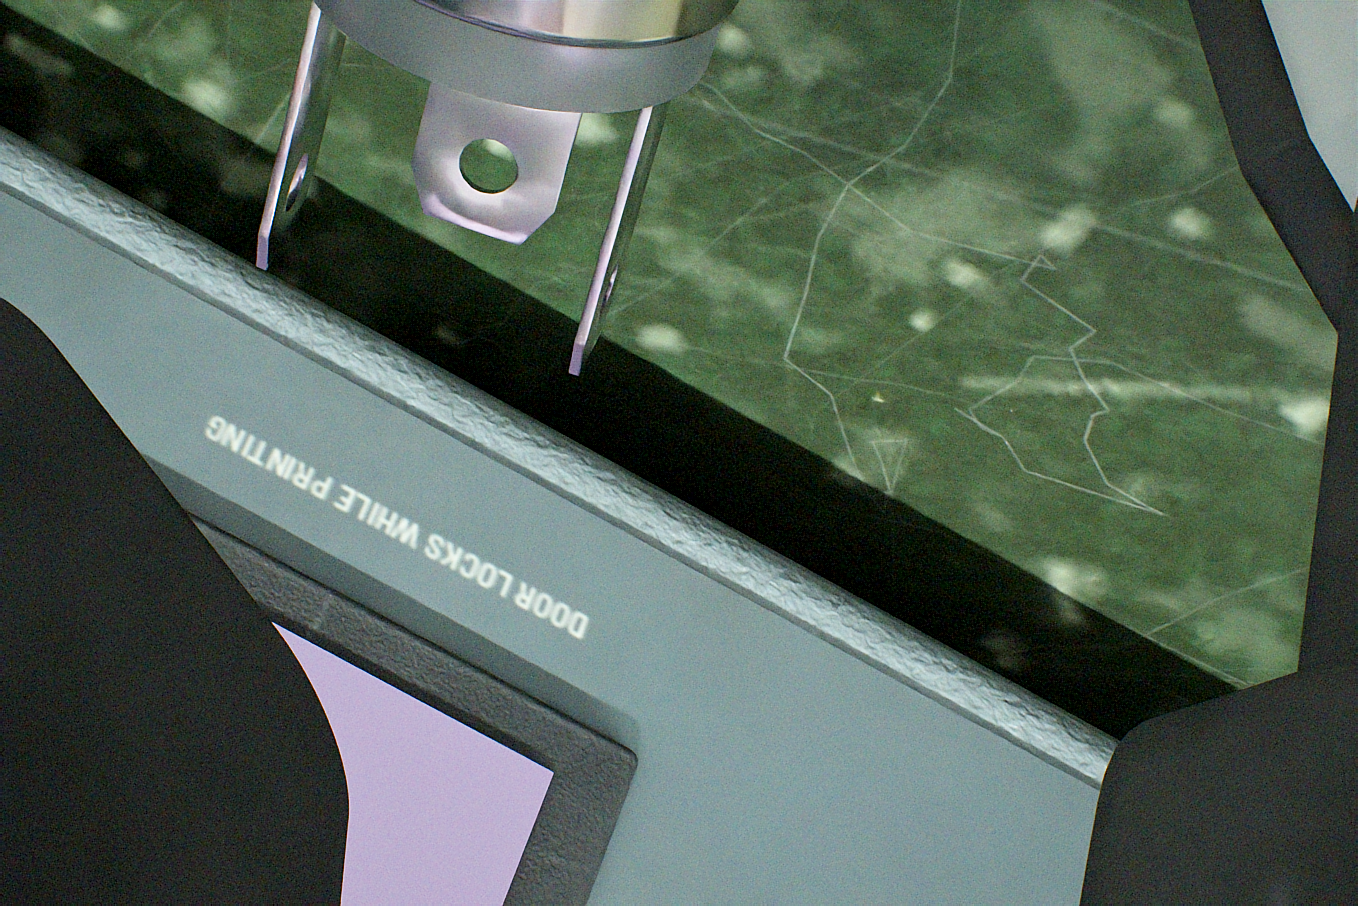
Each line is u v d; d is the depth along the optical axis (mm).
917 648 258
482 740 237
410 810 232
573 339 271
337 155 264
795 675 252
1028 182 248
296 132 206
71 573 122
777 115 250
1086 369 259
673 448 277
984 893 250
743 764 247
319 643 236
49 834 112
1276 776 57
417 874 230
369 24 196
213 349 246
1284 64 88
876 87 245
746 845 244
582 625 247
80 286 244
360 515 244
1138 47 237
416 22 194
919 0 239
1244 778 58
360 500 245
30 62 266
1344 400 74
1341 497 71
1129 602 275
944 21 240
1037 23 238
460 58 194
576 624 247
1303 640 69
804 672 252
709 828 243
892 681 255
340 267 273
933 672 257
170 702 124
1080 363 258
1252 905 55
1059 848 254
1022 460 267
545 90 195
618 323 269
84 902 112
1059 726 260
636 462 279
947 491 271
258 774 127
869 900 246
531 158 217
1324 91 86
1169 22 235
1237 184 243
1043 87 241
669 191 258
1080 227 249
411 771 234
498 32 193
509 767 237
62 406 127
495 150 259
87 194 249
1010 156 246
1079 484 267
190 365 244
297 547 241
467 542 246
